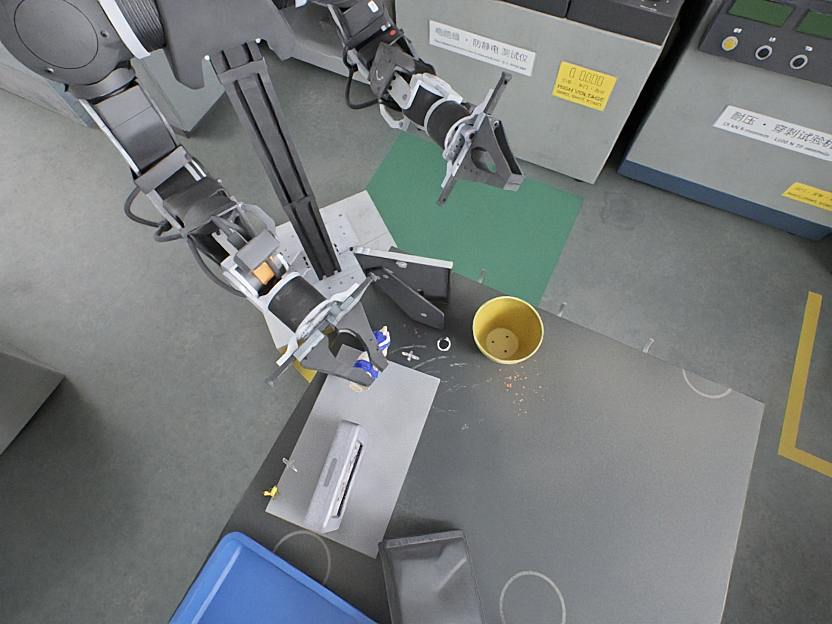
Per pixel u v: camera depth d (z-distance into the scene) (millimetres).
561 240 1733
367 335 562
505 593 614
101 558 1360
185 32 527
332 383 724
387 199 1825
